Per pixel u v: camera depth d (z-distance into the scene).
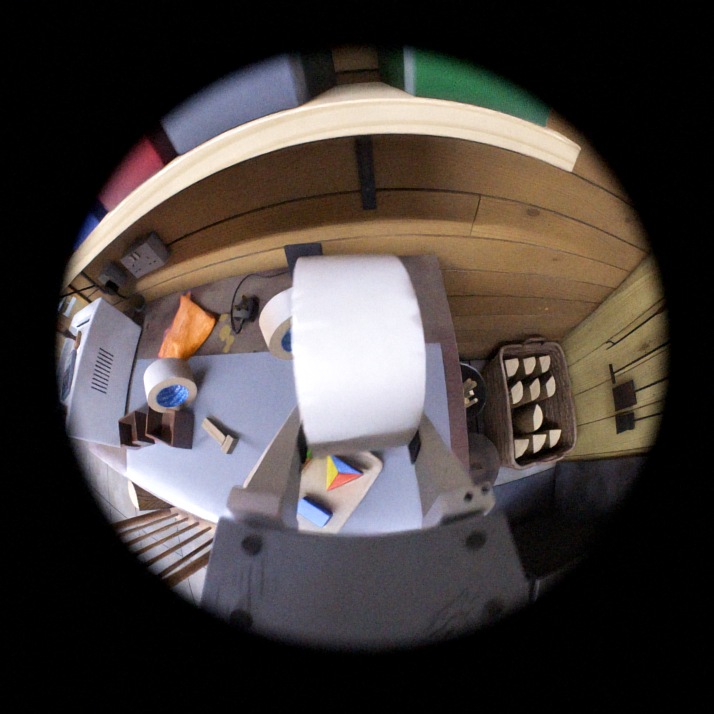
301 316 0.091
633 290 0.393
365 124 0.067
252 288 0.508
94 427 0.278
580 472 0.625
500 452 0.795
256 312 0.474
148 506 0.386
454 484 0.082
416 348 0.095
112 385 0.373
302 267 0.105
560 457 0.606
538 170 0.245
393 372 0.094
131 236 0.314
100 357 0.334
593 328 0.666
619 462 0.401
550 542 0.417
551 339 0.931
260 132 0.064
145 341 0.498
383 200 0.370
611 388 0.544
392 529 0.302
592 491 0.502
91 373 0.296
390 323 0.094
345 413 0.095
